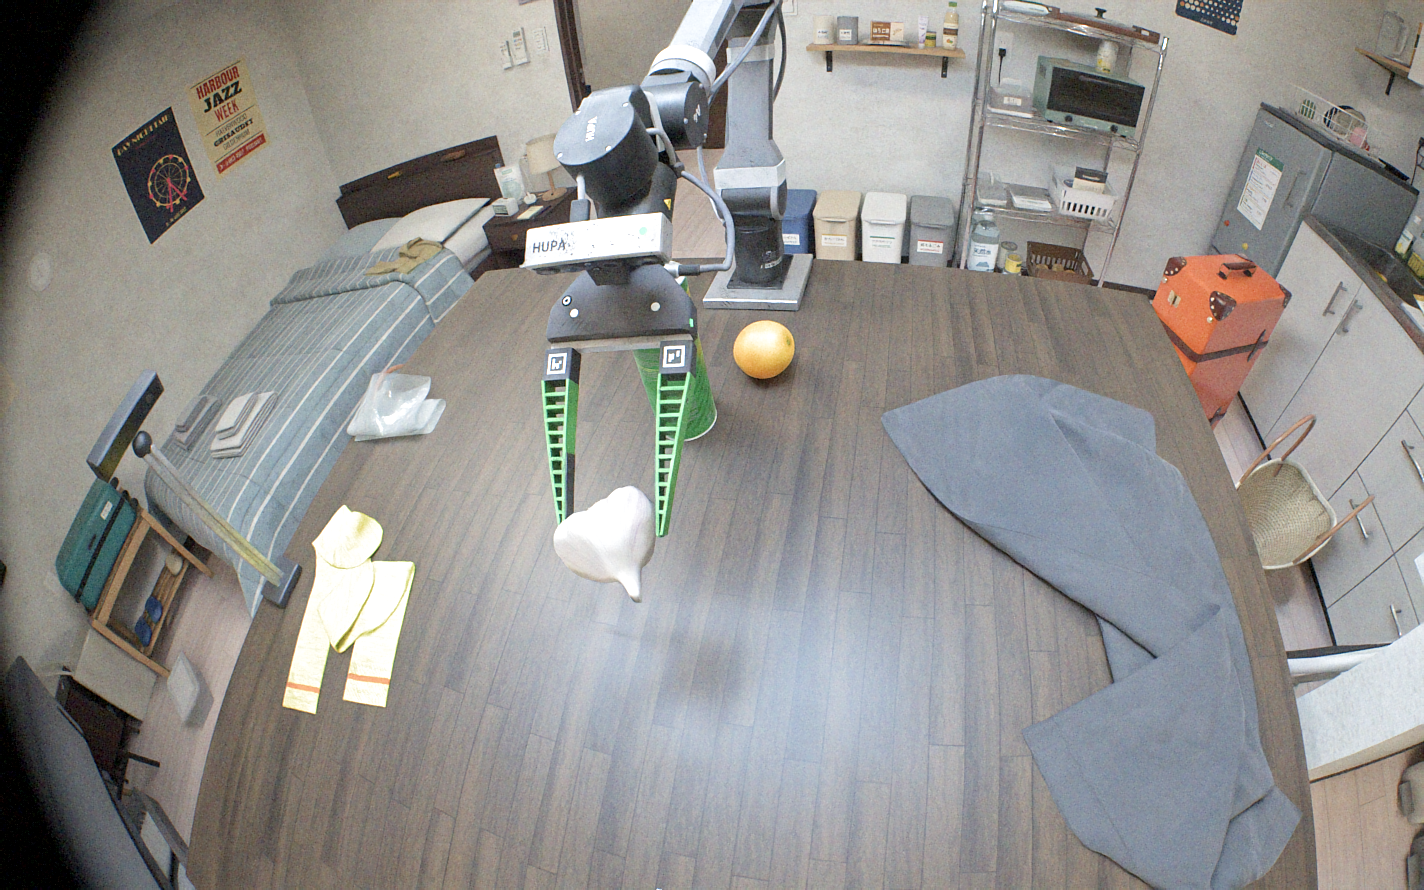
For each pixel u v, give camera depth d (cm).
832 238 199.7
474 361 64.2
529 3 140.7
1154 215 201.7
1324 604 128.1
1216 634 38.3
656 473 31.7
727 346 65.0
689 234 263.0
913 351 64.9
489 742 33.4
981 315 70.3
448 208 188.0
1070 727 36.6
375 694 33.6
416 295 160.9
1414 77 77.5
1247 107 152.5
